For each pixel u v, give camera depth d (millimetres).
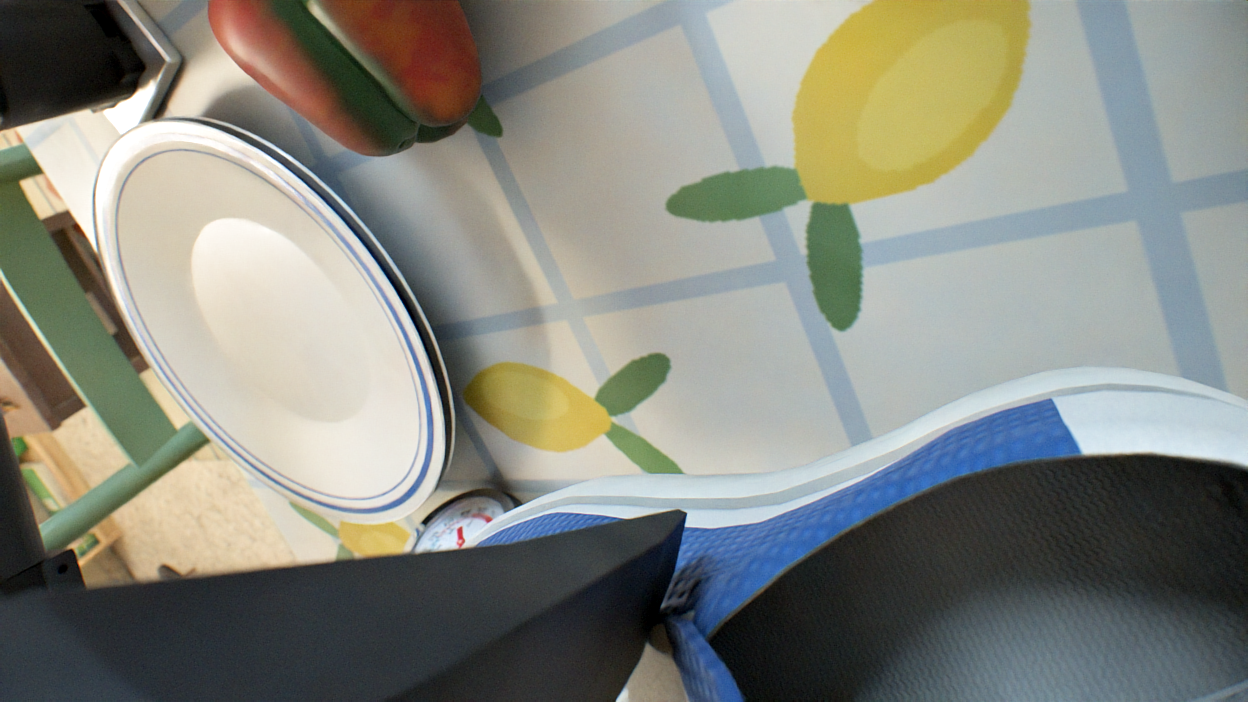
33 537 230
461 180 268
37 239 591
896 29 176
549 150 242
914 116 182
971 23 168
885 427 225
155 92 326
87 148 393
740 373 244
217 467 2375
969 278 193
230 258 345
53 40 289
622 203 237
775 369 236
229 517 2512
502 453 329
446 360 319
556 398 294
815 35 186
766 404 244
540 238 261
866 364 219
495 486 343
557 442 306
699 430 264
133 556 3262
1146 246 170
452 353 315
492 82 242
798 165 203
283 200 286
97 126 378
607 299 258
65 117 390
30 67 281
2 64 272
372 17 179
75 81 299
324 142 296
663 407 268
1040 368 194
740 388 246
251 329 364
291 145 307
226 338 381
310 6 180
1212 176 158
